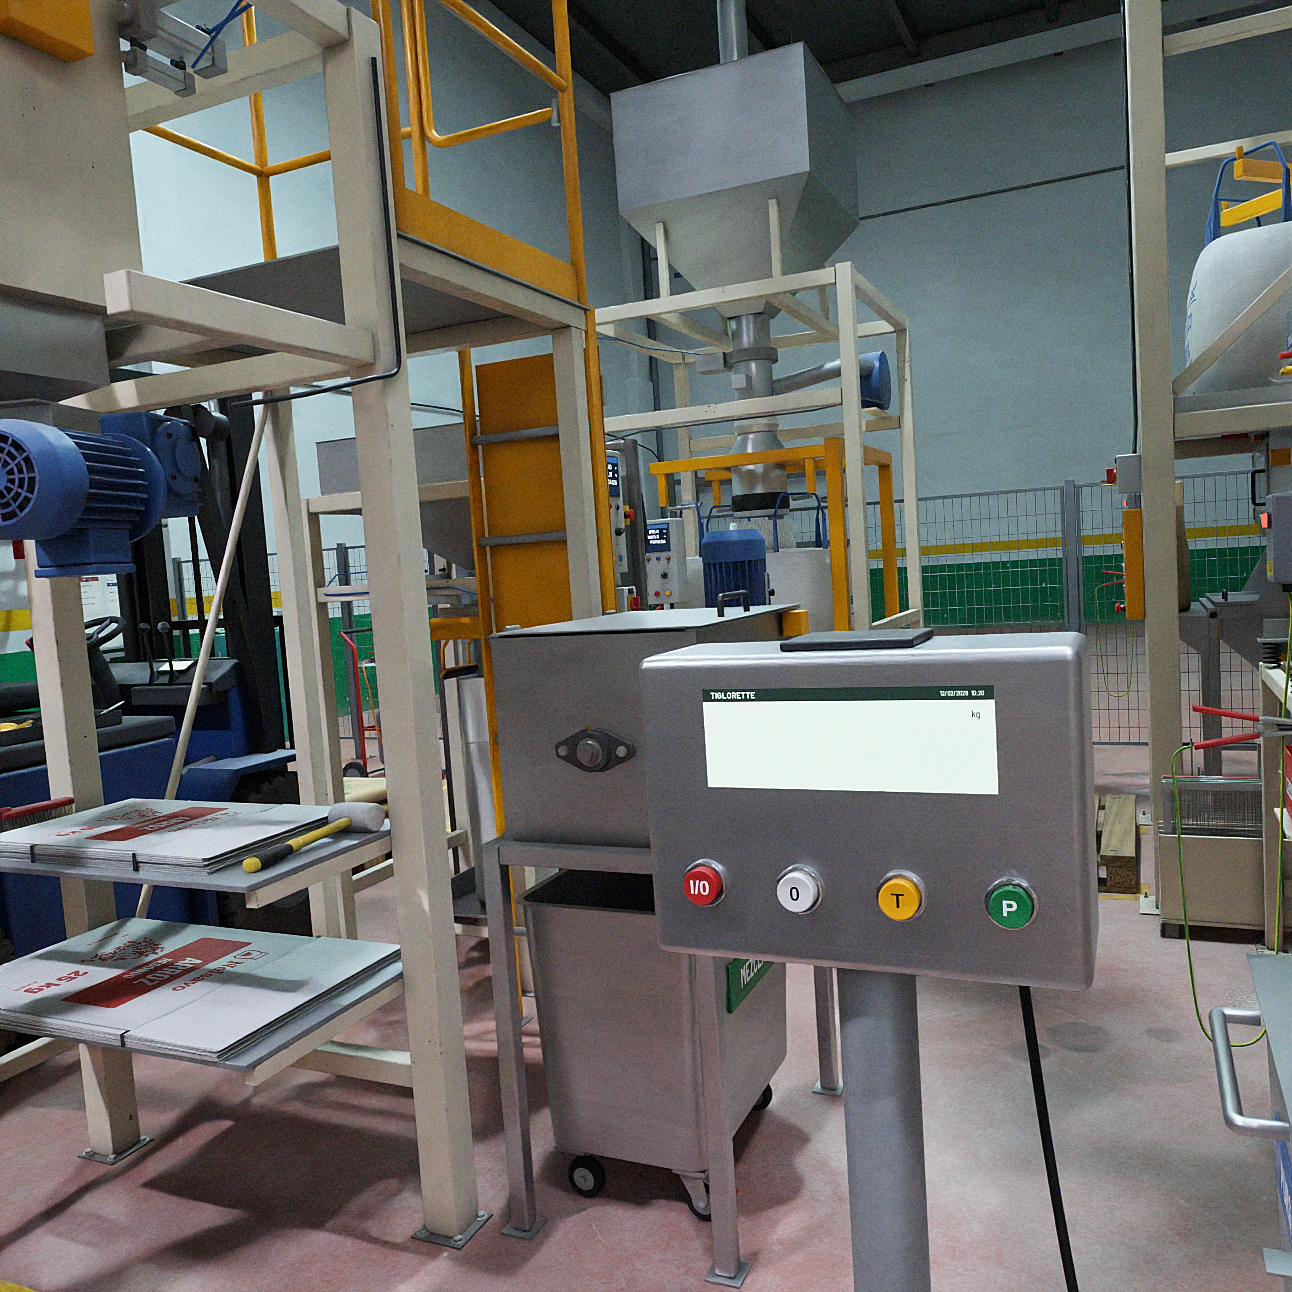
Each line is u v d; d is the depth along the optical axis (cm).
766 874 65.0
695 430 1804.0
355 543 1107.1
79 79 170.8
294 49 204.4
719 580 265.2
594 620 239.1
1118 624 1538.7
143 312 155.3
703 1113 210.4
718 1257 199.0
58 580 247.6
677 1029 208.4
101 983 212.5
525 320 278.1
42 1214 235.6
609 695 203.9
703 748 65.9
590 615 278.9
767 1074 244.3
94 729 255.0
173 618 882.5
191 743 401.6
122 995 205.3
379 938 402.4
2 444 141.3
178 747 281.9
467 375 303.4
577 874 243.7
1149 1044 279.0
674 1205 223.2
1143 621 1552.5
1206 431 356.0
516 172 1421.4
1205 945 342.2
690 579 557.4
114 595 842.9
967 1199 218.5
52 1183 247.9
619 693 203.0
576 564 279.1
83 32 165.2
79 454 147.6
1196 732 695.6
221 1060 179.3
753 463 541.9
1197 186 1471.0
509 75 1412.2
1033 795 58.2
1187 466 1509.7
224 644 525.4
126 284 153.1
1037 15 1429.1
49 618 246.7
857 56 1528.5
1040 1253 200.5
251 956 222.3
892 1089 66.0
